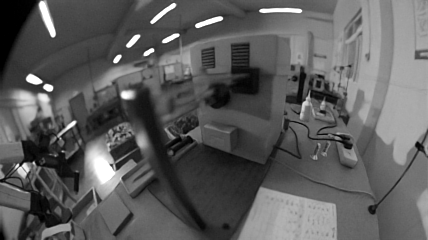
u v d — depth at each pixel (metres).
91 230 0.136
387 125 0.618
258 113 0.289
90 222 0.151
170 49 5.973
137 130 0.094
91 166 1.315
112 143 1.245
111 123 3.136
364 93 0.883
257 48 0.203
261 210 0.262
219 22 4.041
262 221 0.241
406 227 0.195
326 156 0.409
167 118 0.189
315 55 3.429
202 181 0.315
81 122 3.399
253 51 0.210
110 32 1.613
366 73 0.783
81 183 0.959
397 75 0.382
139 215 0.224
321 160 0.393
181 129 0.925
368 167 0.865
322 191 0.292
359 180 0.304
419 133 0.238
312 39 3.100
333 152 0.428
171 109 0.126
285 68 0.284
